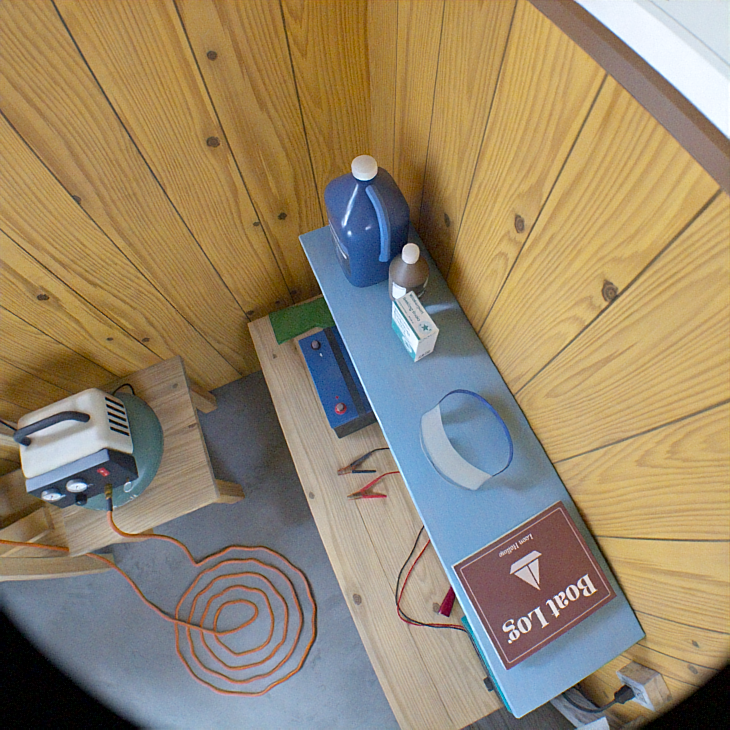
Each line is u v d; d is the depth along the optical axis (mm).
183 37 687
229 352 1696
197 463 1367
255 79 814
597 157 414
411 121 808
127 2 601
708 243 332
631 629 651
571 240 502
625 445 543
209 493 1325
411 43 685
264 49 771
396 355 876
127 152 815
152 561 1590
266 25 735
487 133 583
